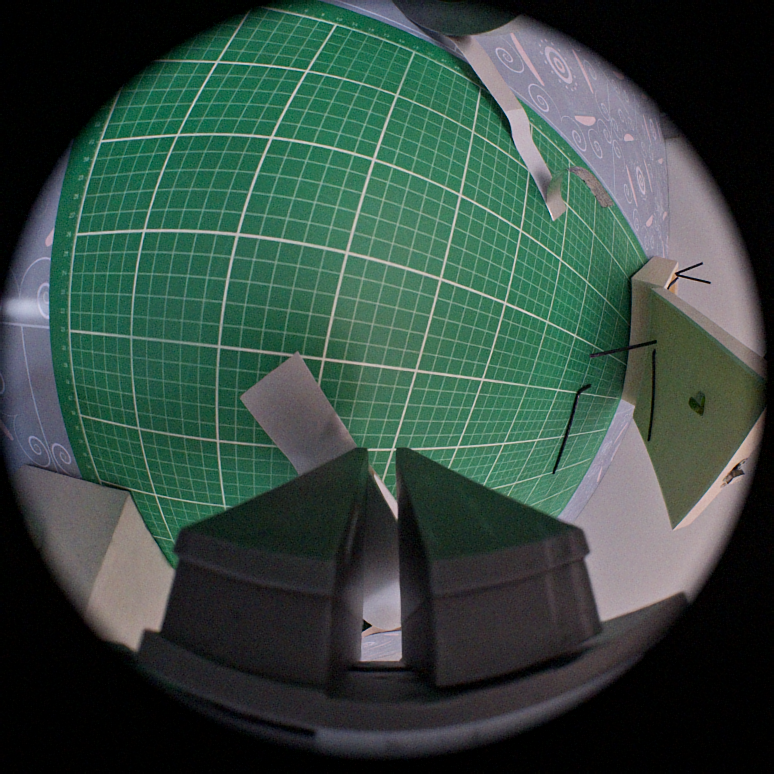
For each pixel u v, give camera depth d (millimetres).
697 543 168
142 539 107
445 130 106
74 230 56
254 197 94
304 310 121
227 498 139
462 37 66
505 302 159
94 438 93
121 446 103
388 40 68
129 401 100
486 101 102
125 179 61
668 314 151
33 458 70
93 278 71
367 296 129
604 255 186
